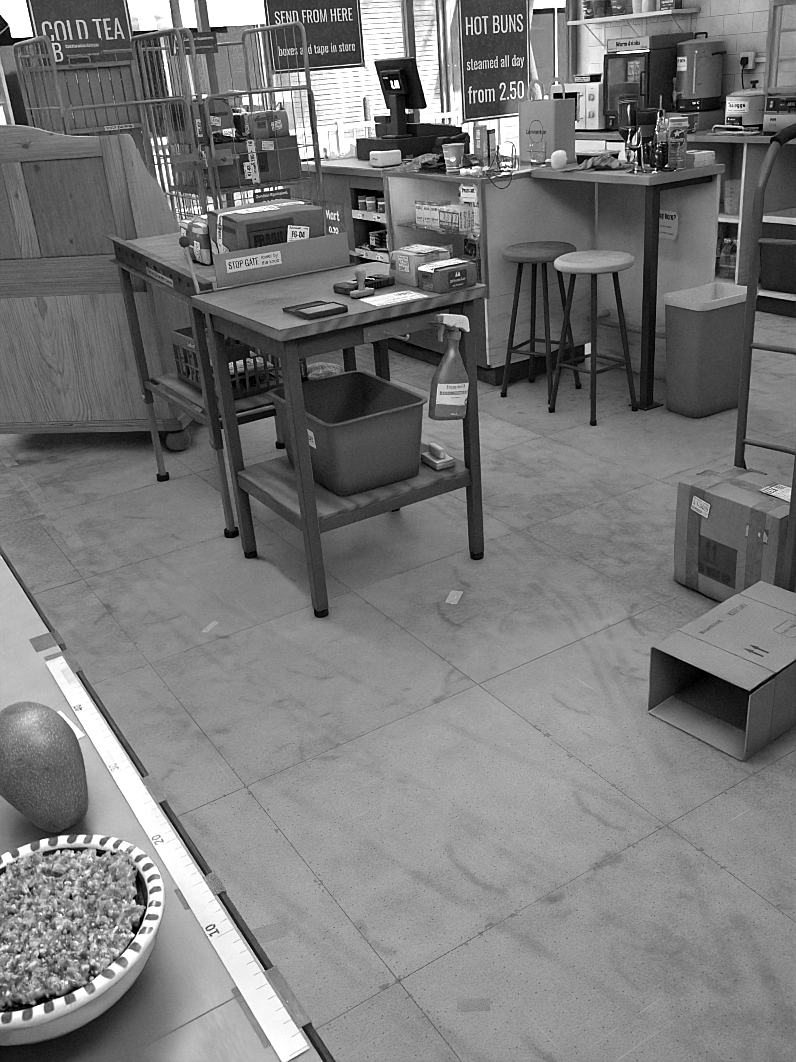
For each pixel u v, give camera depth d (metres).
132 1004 0.569
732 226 5.827
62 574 3.047
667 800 1.937
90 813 0.722
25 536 3.331
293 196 5.504
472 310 2.622
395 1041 1.504
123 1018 0.561
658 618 2.553
